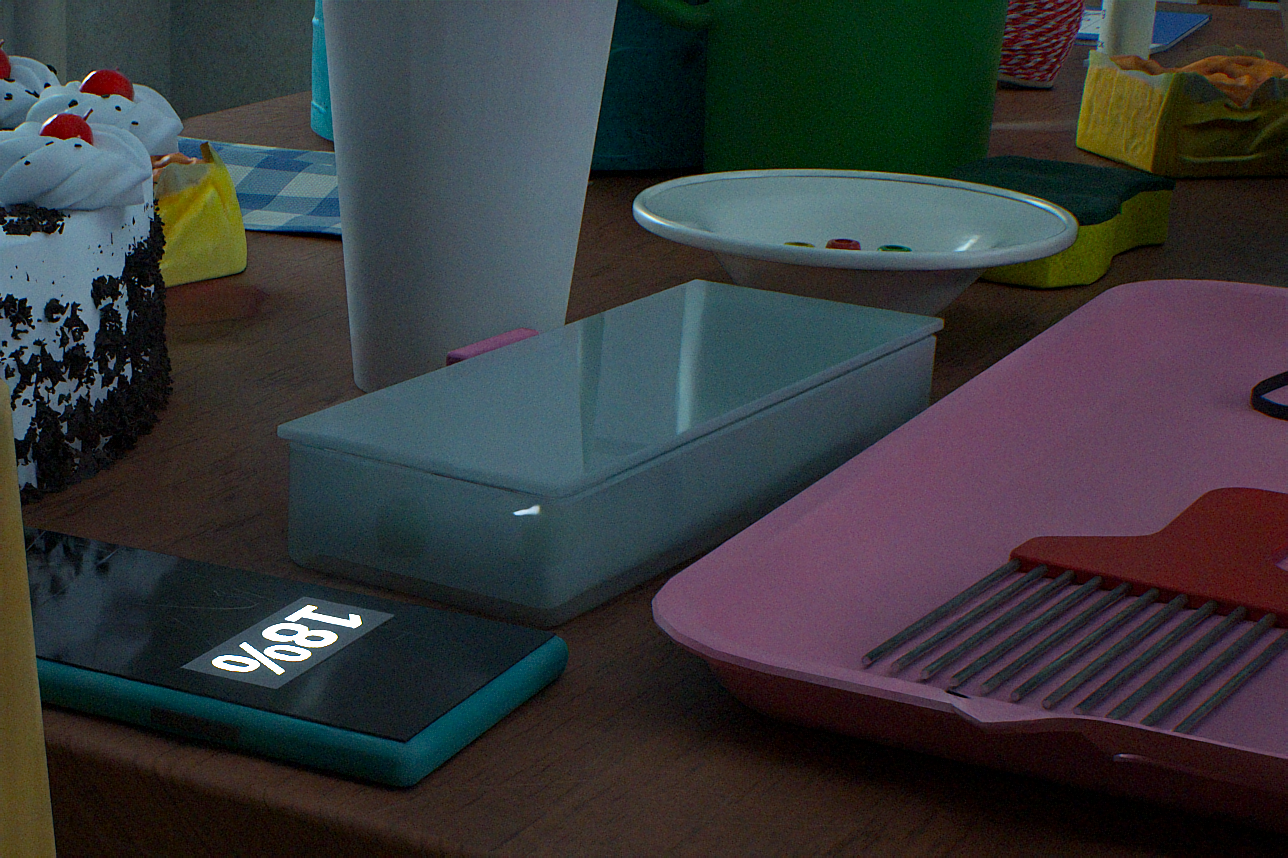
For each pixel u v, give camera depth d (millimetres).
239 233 895
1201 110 1079
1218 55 1163
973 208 865
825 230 880
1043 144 1170
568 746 508
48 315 644
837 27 973
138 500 655
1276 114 1088
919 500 633
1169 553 599
